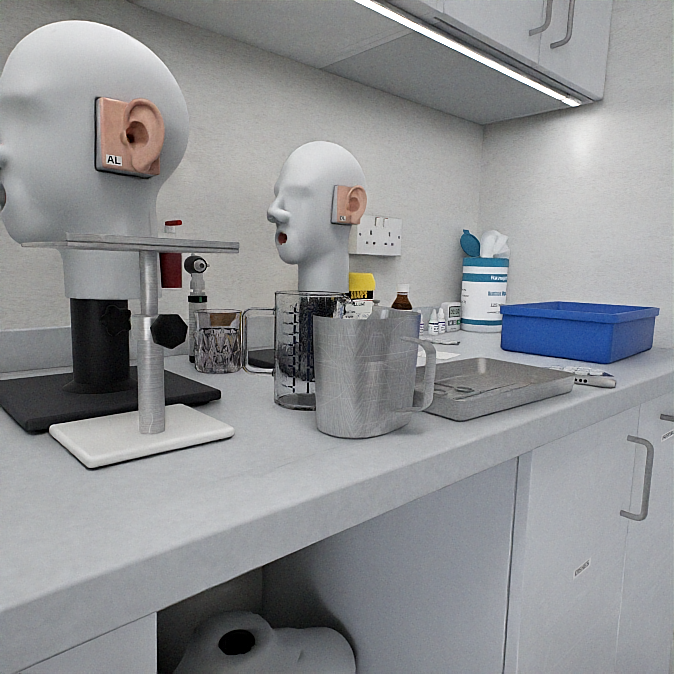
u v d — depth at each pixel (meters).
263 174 1.016
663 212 1.166
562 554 0.749
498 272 1.340
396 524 0.830
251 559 0.349
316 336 0.506
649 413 0.928
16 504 0.356
